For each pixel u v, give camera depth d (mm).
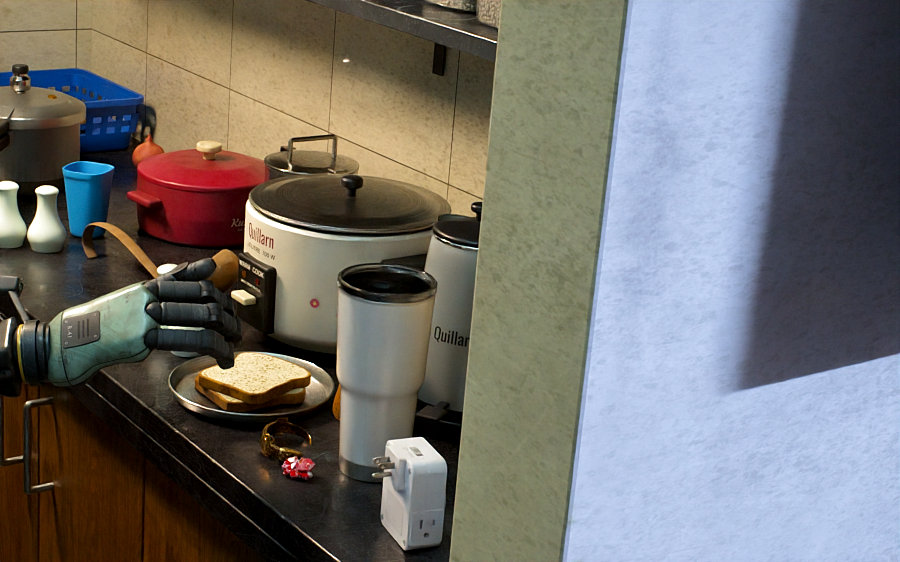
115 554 1937
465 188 2106
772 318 1188
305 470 1614
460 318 1713
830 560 1331
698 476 1193
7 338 1565
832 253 1207
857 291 1240
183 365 1838
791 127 1135
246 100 2546
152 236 2328
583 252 1071
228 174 2306
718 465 1203
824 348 1237
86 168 2323
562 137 1074
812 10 1111
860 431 1300
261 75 2498
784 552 1288
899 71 1189
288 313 1900
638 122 1044
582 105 1054
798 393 1235
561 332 1100
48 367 1571
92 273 2162
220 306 1587
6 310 2065
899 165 1223
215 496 1647
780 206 1154
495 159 1136
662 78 1045
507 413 1161
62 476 2044
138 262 2222
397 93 2205
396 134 2219
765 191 1140
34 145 2456
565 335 1097
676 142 1070
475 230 1719
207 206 2280
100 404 1857
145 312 1558
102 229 2309
